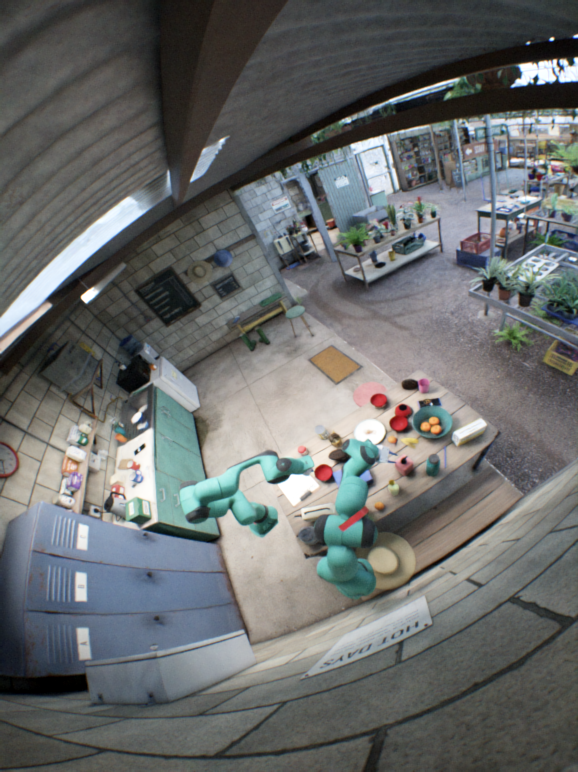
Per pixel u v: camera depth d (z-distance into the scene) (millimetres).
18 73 51
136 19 59
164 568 1404
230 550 2080
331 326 3848
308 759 82
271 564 1880
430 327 3063
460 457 1308
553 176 3433
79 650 593
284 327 4316
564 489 627
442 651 212
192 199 1426
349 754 78
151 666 397
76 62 69
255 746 116
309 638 832
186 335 4233
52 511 1009
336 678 274
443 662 182
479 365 2425
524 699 63
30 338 1475
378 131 791
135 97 163
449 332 2882
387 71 437
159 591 1224
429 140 7270
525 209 2666
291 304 4662
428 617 384
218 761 90
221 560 1976
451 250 4150
